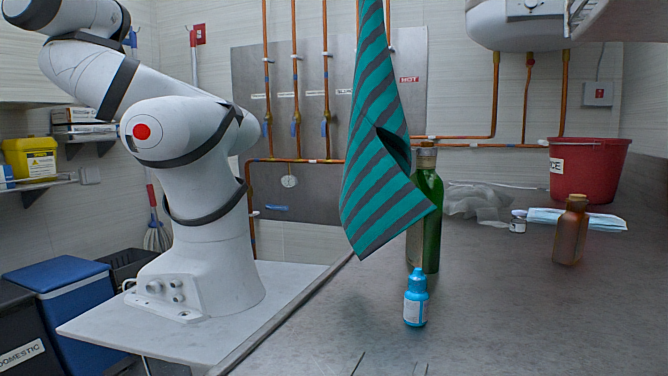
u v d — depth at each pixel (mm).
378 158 416
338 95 1433
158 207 1801
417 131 1358
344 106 1435
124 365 1173
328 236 1608
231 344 443
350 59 1382
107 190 1529
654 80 844
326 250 1629
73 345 1083
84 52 471
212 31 1571
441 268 502
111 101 471
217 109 471
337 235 1590
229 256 518
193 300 509
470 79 1253
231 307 521
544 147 1192
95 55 473
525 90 1181
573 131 1174
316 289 435
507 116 1239
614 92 1100
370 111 416
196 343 443
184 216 491
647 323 328
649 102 881
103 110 480
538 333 329
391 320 366
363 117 424
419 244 479
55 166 1143
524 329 338
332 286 449
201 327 483
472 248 584
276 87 1520
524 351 302
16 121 1154
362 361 298
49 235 1298
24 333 934
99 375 1166
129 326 478
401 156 479
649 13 367
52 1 420
